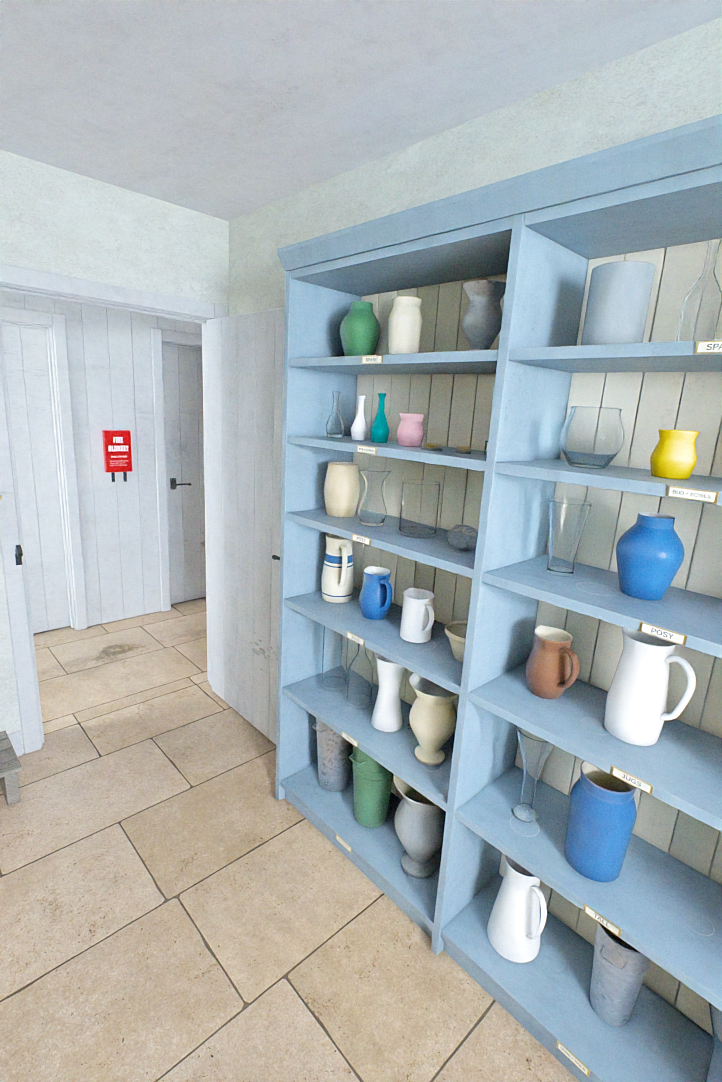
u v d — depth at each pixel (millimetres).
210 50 1325
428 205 1276
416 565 1940
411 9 1151
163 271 2422
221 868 1912
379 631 1780
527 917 1521
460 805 1535
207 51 1329
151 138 1793
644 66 1234
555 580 1308
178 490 4136
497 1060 1388
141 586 4018
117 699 2935
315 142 1756
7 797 2128
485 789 1608
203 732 2686
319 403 1947
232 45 1301
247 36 1266
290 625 2083
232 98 1529
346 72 1380
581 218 1088
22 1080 1292
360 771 1941
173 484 4077
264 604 2513
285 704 2157
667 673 1202
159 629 3848
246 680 2739
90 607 3791
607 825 1255
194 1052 1368
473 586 1364
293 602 1996
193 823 2106
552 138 1407
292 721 2205
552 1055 1406
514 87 1402
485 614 1398
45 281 2110
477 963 1532
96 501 3664
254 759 2505
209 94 1515
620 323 1137
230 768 2434
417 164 1731
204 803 2213
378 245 1444
